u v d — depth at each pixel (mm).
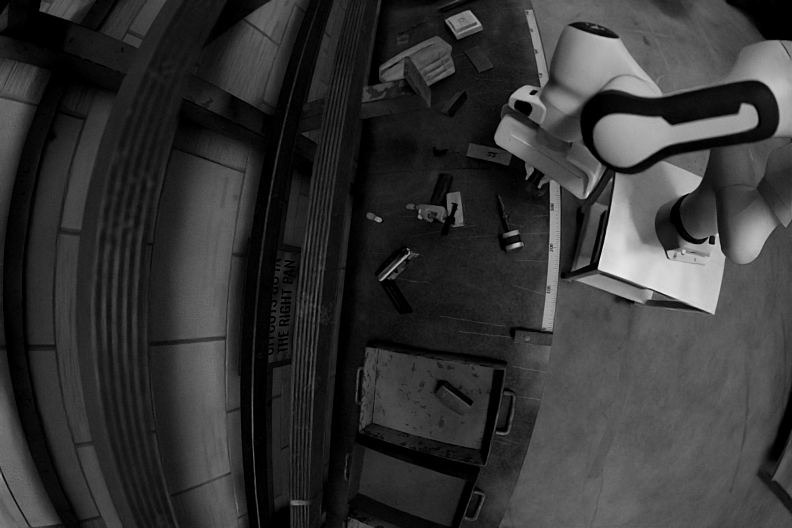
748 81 69
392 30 907
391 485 769
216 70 539
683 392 900
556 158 418
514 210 685
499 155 705
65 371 312
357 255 894
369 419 808
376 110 483
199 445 566
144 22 347
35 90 204
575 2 1242
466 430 688
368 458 816
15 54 123
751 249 208
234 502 635
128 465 145
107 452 146
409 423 766
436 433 726
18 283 229
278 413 815
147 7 336
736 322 750
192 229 562
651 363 1039
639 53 1055
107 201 144
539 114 363
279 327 772
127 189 157
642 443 978
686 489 711
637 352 1091
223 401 643
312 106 523
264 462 505
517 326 661
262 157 710
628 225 614
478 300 714
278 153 500
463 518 629
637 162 224
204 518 535
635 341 1104
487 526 612
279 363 779
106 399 141
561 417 1252
